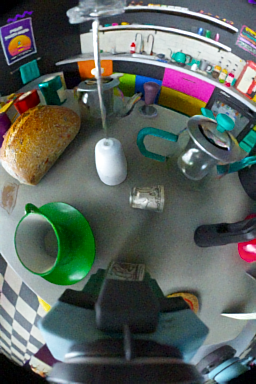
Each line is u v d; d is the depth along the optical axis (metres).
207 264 0.164
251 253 0.143
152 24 0.575
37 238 0.138
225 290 0.137
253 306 0.100
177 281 0.152
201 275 0.156
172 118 0.317
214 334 0.083
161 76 0.946
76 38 0.857
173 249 0.176
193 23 0.440
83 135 0.263
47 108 0.171
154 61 0.802
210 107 1.004
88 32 0.807
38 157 0.165
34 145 0.154
